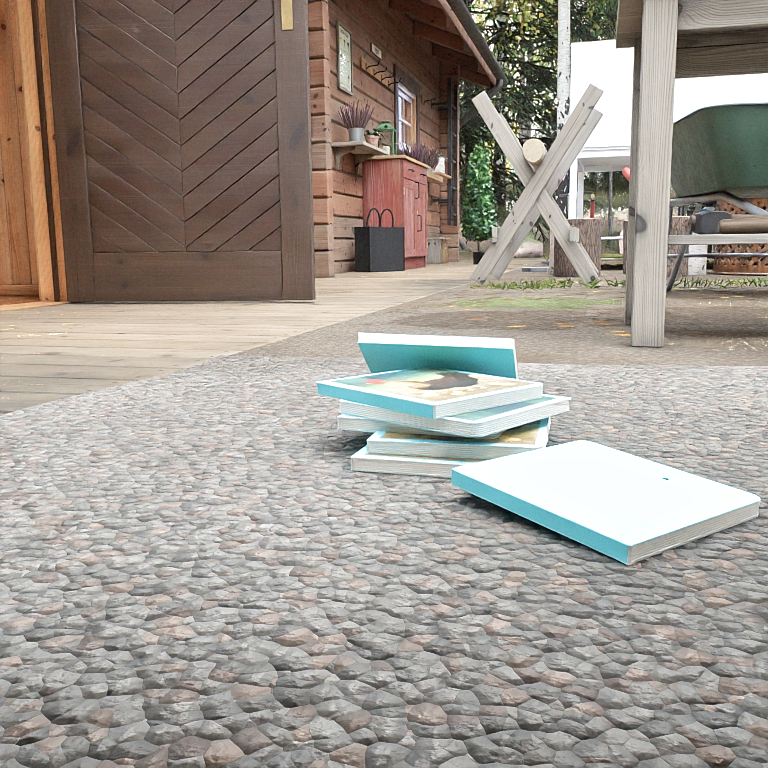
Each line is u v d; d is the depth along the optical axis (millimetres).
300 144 2728
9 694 341
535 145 3599
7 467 702
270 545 509
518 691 339
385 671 356
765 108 2456
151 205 2829
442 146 9612
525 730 311
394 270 6305
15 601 432
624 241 5026
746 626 393
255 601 428
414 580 452
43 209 2938
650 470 601
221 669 359
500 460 613
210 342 1664
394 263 6300
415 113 8344
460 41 8027
